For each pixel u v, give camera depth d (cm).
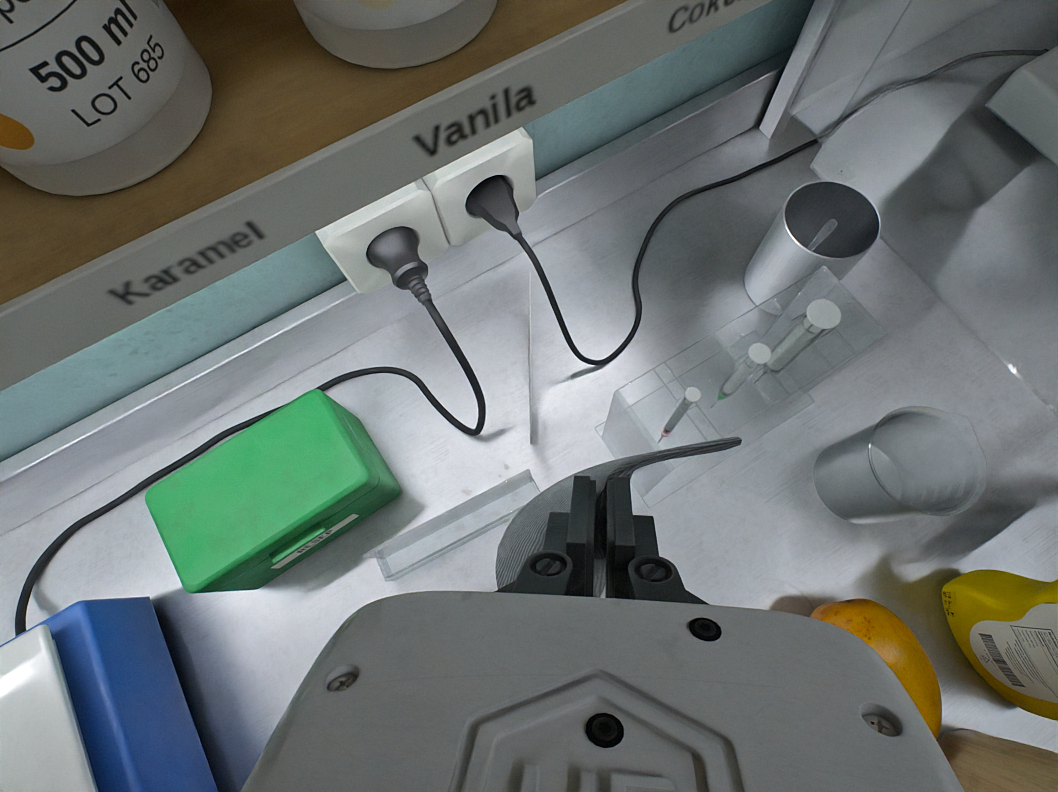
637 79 44.8
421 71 19.7
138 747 35.3
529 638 9.7
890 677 9.0
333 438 39.7
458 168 36.8
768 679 8.8
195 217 17.2
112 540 46.5
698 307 51.3
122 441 45.0
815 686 8.7
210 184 18.4
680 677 8.8
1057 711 35.5
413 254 38.4
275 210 18.5
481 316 51.9
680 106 50.3
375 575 44.7
